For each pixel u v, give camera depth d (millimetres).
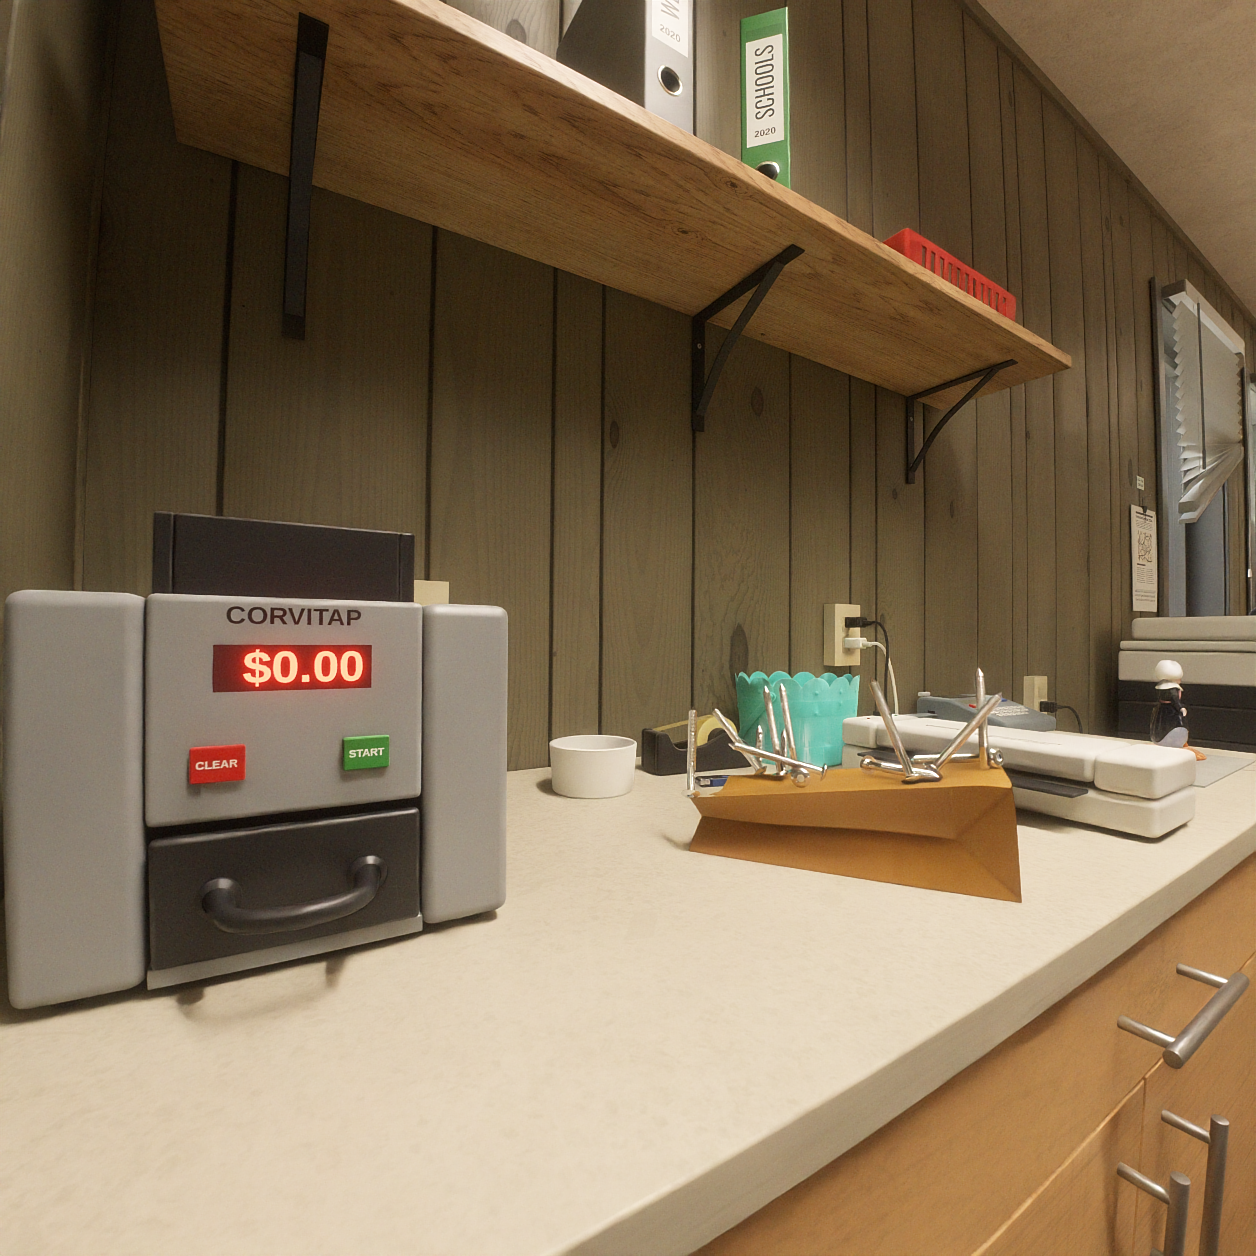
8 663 252
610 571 882
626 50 645
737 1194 202
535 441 820
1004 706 1175
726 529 1001
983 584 1431
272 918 264
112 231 576
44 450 461
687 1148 203
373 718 332
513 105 568
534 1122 213
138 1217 169
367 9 471
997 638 1465
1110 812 533
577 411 855
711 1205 196
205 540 337
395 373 723
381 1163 194
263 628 304
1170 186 2039
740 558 1017
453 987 299
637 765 841
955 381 1178
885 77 1251
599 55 701
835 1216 252
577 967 320
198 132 589
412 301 733
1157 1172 473
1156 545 2045
